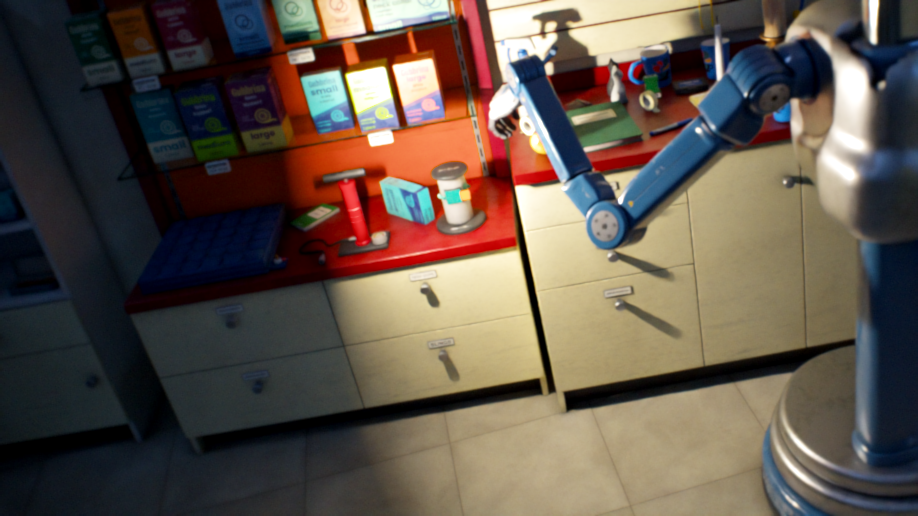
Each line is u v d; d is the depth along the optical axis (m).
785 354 2.945
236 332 2.763
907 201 1.746
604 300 2.709
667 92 2.822
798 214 2.635
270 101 2.625
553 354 2.782
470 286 2.763
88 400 2.971
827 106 1.871
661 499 2.543
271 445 2.984
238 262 2.684
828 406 2.360
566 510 2.560
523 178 2.481
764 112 1.906
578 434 2.821
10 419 2.978
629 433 2.791
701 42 2.846
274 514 2.708
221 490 2.830
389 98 2.654
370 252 2.723
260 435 3.031
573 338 2.762
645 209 2.048
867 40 1.725
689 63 2.952
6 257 3.051
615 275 2.673
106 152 2.925
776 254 2.691
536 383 3.033
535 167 2.500
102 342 2.947
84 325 2.858
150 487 2.888
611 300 2.712
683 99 2.756
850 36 1.792
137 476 2.943
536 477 2.688
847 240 2.691
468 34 2.797
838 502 2.188
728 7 2.871
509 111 2.349
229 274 2.695
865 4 1.700
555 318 2.723
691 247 2.653
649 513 2.506
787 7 2.888
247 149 2.685
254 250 2.718
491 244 2.686
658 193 2.026
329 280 2.710
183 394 2.850
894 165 1.719
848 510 2.179
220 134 2.657
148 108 2.650
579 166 2.155
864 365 2.060
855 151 1.767
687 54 2.937
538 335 3.013
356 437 2.959
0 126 2.586
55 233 2.781
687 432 2.758
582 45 2.886
